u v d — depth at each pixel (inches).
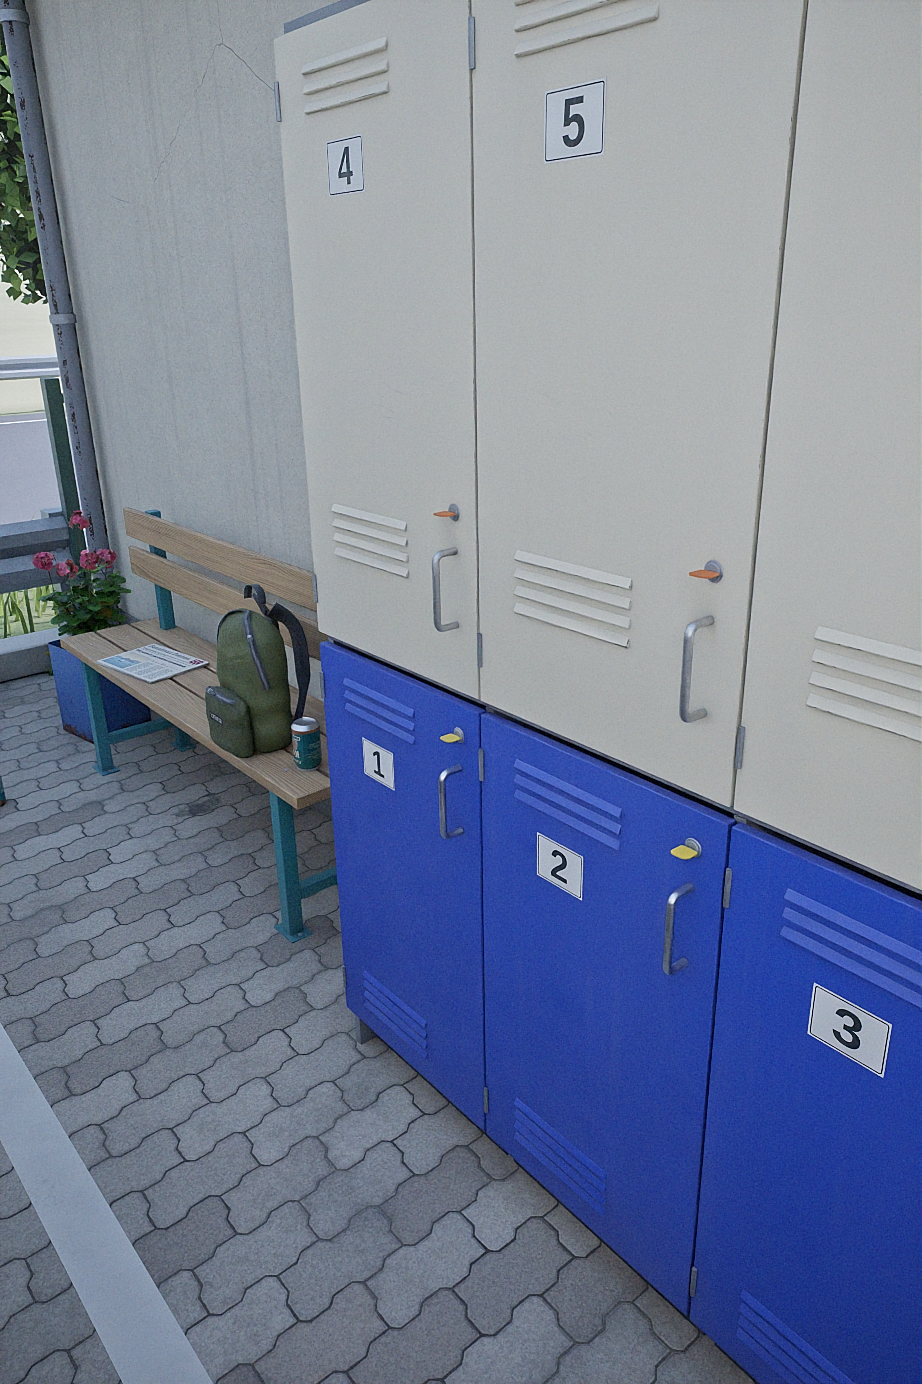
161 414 128.19
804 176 35.08
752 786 43.46
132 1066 81.19
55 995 89.70
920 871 38.23
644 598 45.59
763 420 38.68
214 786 127.32
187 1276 63.77
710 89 37.01
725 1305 53.57
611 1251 64.74
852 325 35.04
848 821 40.14
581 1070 58.40
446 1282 62.96
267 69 92.07
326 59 53.52
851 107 33.30
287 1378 57.69
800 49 34.26
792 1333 50.00
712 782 45.16
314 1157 72.23
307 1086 78.69
